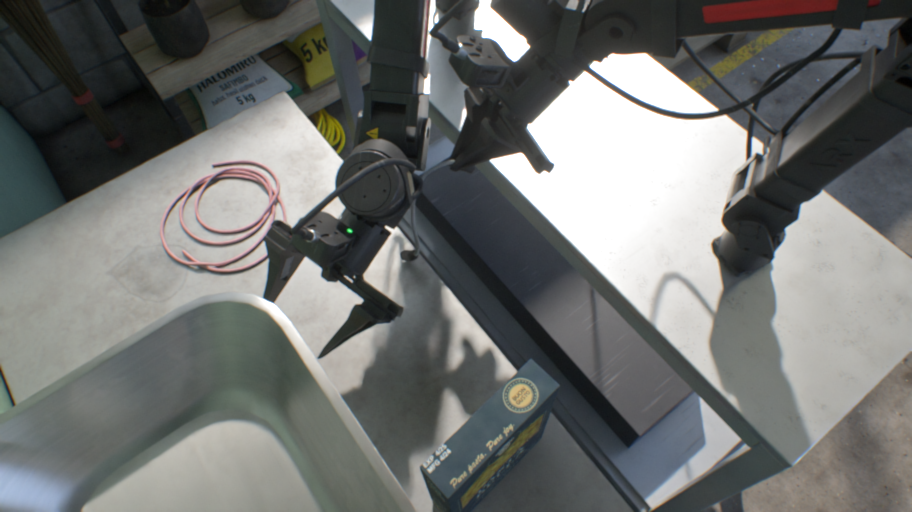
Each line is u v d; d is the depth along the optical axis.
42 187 1.665
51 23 1.747
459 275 1.444
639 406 1.183
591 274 0.822
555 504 0.693
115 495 0.428
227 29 1.578
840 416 0.699
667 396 1.191
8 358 0.795
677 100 0.933
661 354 0.783
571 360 1.234
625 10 0.550
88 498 0.428
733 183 0.721
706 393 0.744
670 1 0.522
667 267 0.796
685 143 0.893
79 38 1.822
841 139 0.573
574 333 1.259
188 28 1.461
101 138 1.961
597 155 0.886
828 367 0.726
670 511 1.058
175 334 0.432
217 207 0.900
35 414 0.404
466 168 0.724
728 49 2.057
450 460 0.535
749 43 2.090
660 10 0.533
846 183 1.804
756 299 0.771
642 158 0.882
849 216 0.826
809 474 1.418
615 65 0.971
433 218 1.474
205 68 1.513
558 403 1.305
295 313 0.815
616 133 0.905
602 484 0.702
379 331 0.800
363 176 0.562
